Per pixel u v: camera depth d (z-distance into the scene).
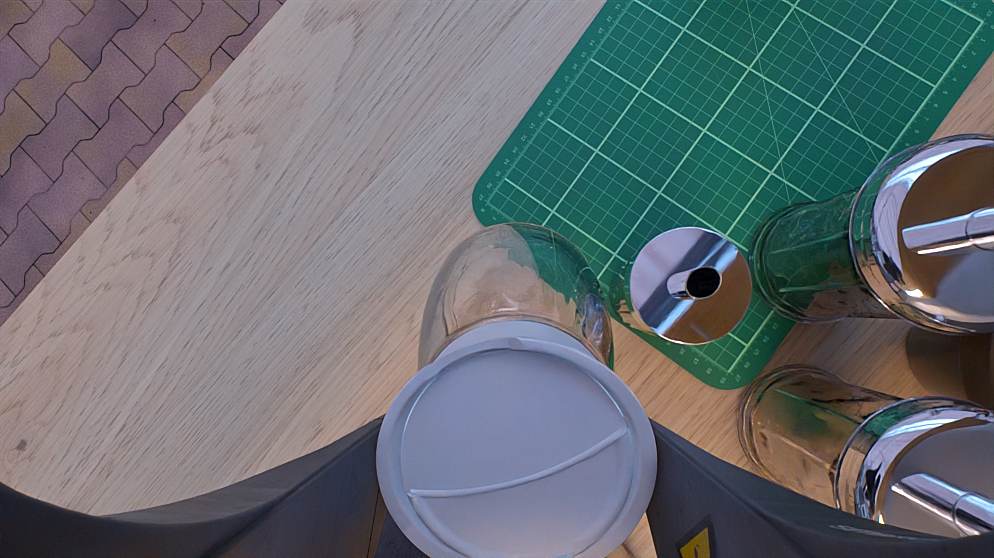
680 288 0.205
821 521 0.068
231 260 0.367
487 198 0.345
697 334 0.212
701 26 0.337
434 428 0.119
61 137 1.434
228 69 0.379
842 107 0.322
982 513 0.167
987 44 0.314
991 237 0.172
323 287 0.357
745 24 0.333
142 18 1.432
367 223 0.357
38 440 0.374
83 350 0.376
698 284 0.222
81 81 1.440
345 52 0.369
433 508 0.121
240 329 0.362
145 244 0.376
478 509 0.121
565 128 0.342
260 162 0.370
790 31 0.329
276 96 0.373
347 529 0.102
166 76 1.408
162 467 0.361
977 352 0.224
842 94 0.322
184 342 0.366
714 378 0.319
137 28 1.431
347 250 0.357
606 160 0.337
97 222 0.383
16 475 0.374
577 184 0.339
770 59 0.330
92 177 1.412
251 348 0.360
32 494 0.372
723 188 0.327
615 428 0.116
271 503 0.074
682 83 0.335
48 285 0.383
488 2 0.358
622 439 0.115
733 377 0.317
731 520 0.081
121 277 0.377
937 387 0.276
